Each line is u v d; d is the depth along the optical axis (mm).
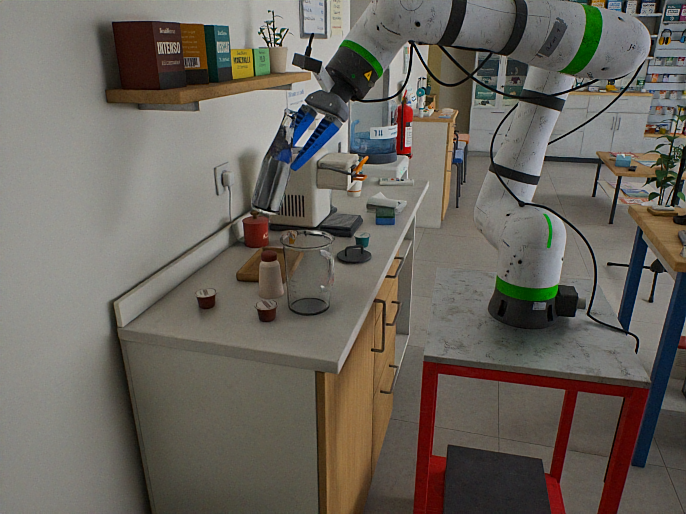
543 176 6269
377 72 1056
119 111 1101
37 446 975
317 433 1107
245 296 1278
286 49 1622
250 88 1304
